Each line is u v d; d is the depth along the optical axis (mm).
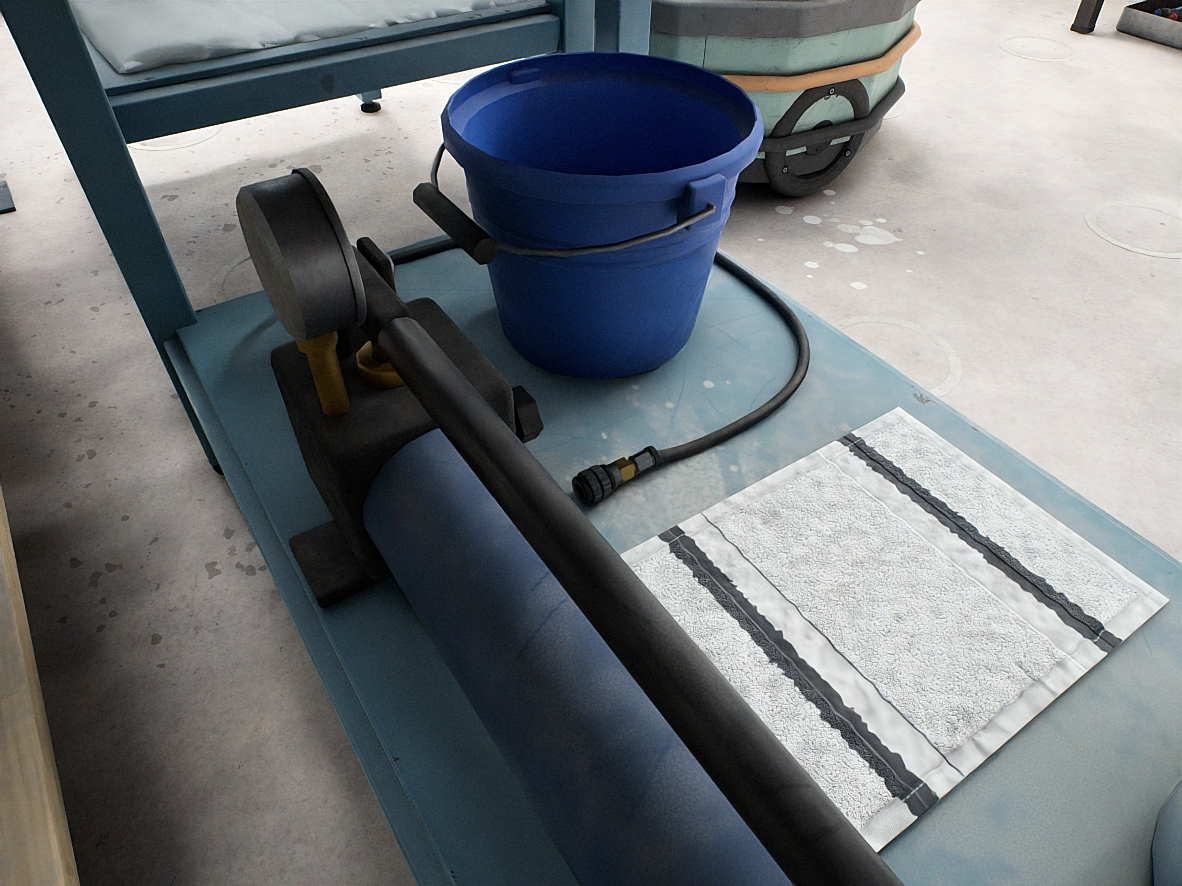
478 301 640
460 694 397
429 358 336
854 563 452
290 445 521
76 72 479
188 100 601
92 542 664
